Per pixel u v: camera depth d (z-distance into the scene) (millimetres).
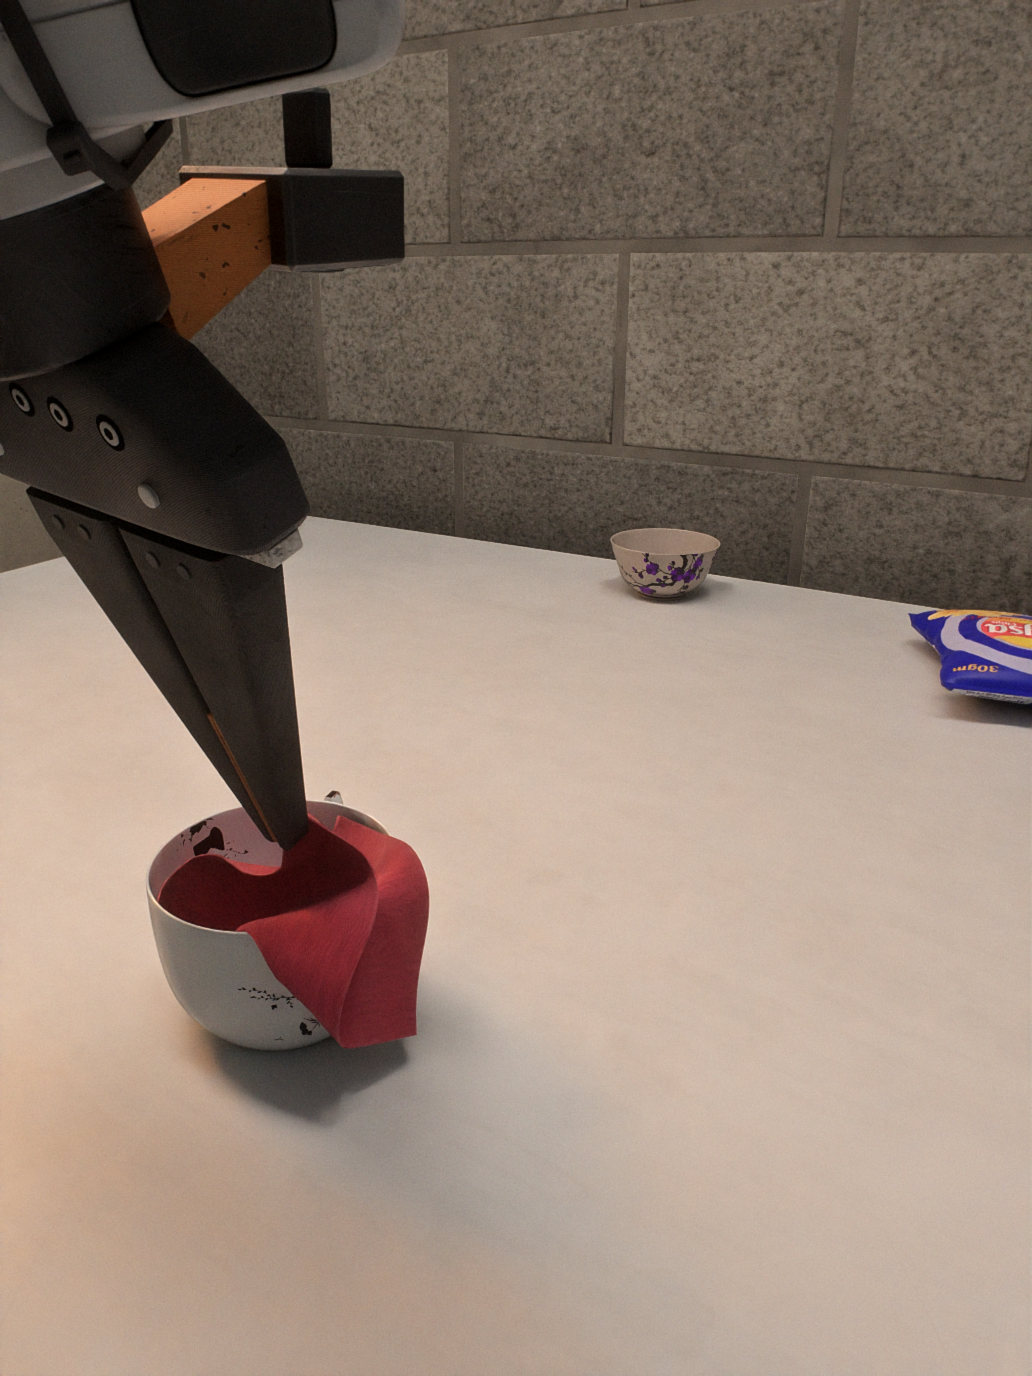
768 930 420
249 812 316
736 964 398
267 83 159
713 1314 258
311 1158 307
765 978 390
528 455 1079
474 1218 287
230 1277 268
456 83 981
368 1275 269
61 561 991
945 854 476
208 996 324
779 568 977
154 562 230
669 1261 273
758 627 800
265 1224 284
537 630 791
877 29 781
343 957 304
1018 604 873
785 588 906
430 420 1129
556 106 936
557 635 779
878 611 842
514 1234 282
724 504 984
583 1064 346
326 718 627
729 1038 358
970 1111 324
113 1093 331
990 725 620
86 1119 320
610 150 924
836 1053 350
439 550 1033
